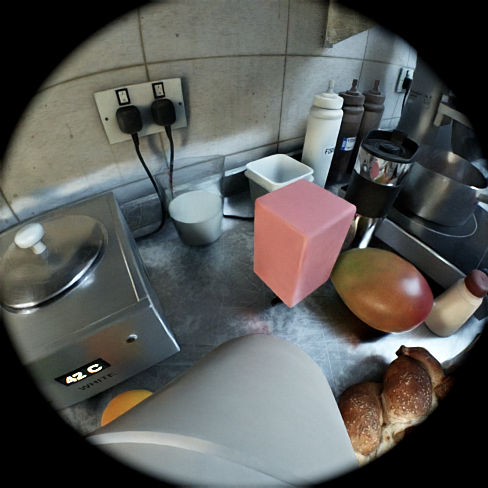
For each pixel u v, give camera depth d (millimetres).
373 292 268
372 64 585
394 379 213
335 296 355
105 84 313
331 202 227
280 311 337
